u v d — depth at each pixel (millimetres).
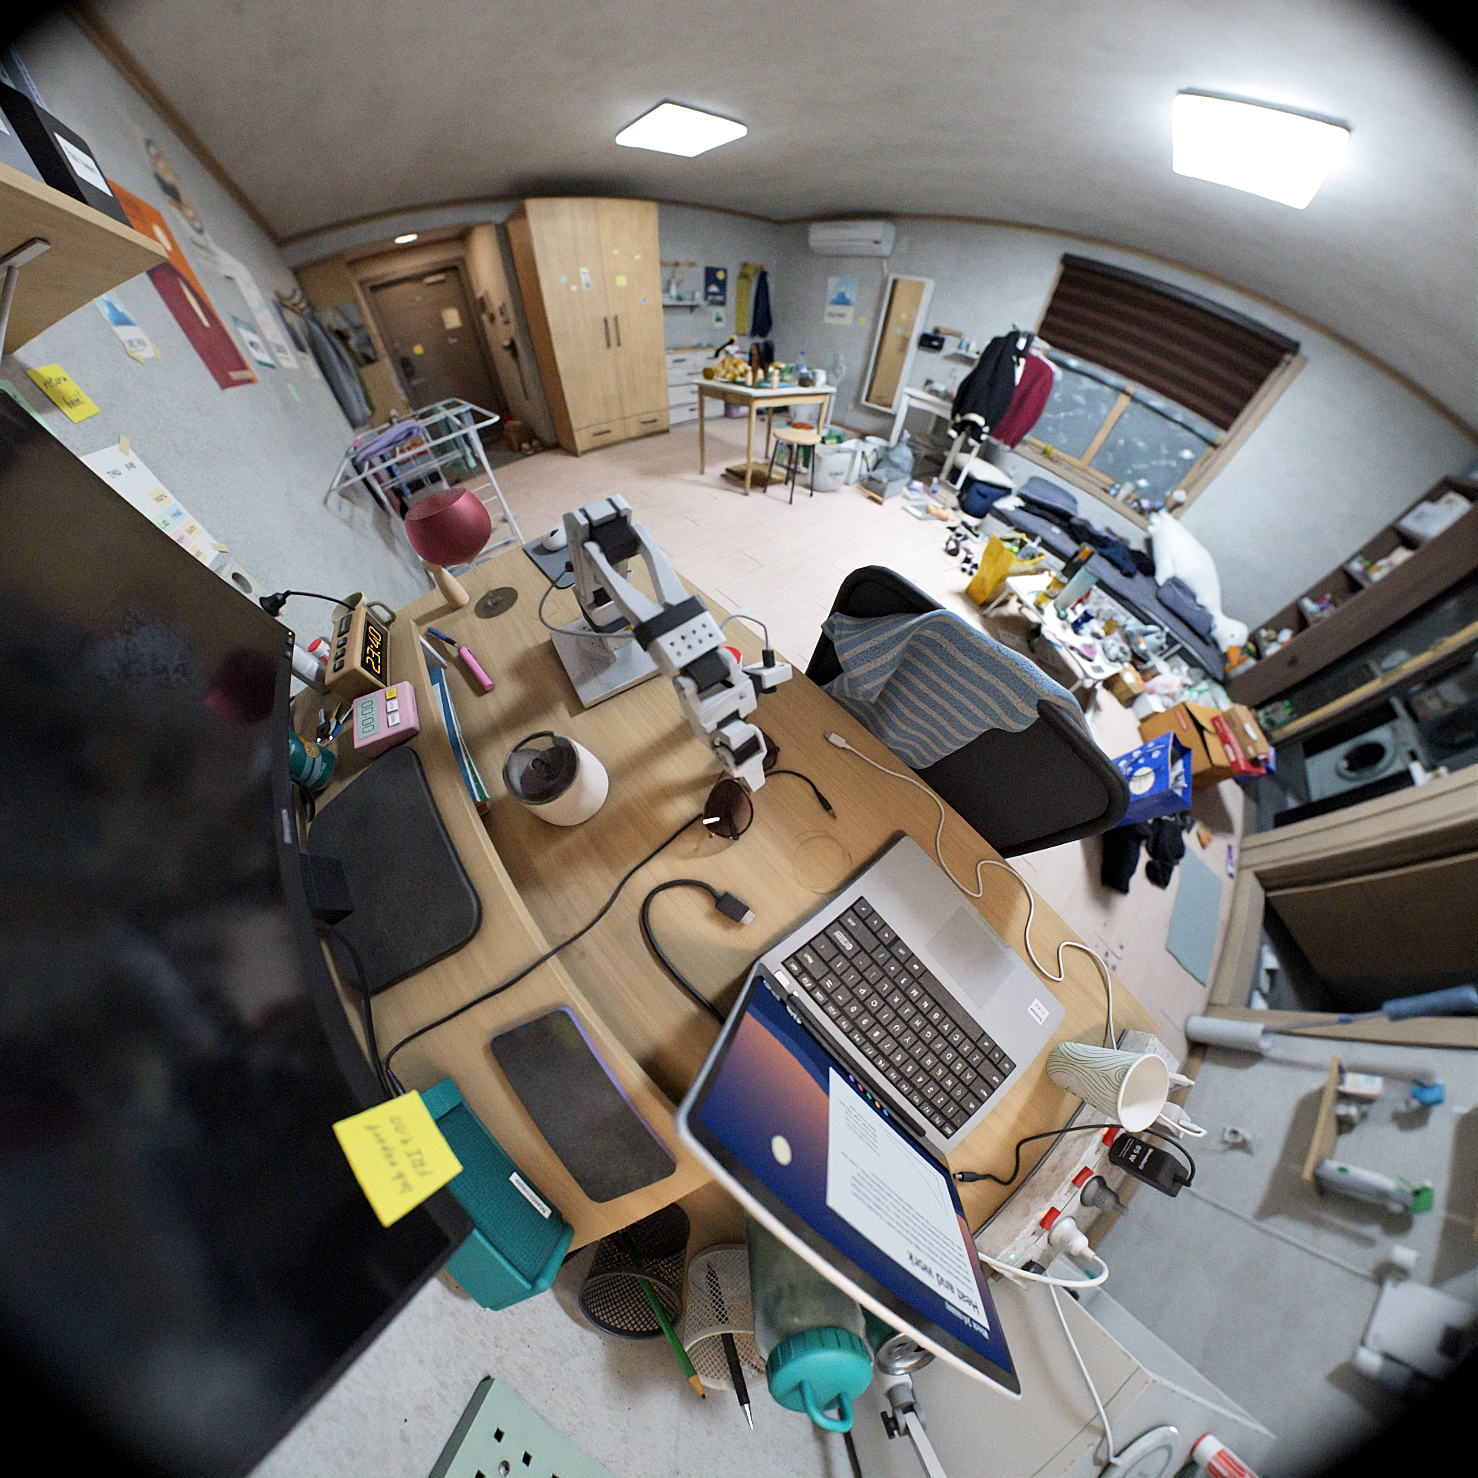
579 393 2183
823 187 1072
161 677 88
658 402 2637
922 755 438
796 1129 126
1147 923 813
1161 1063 131
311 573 495
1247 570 1207
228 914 77
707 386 1705
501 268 1346
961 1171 163
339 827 236
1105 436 1618
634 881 341
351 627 306
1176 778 735
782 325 2813
